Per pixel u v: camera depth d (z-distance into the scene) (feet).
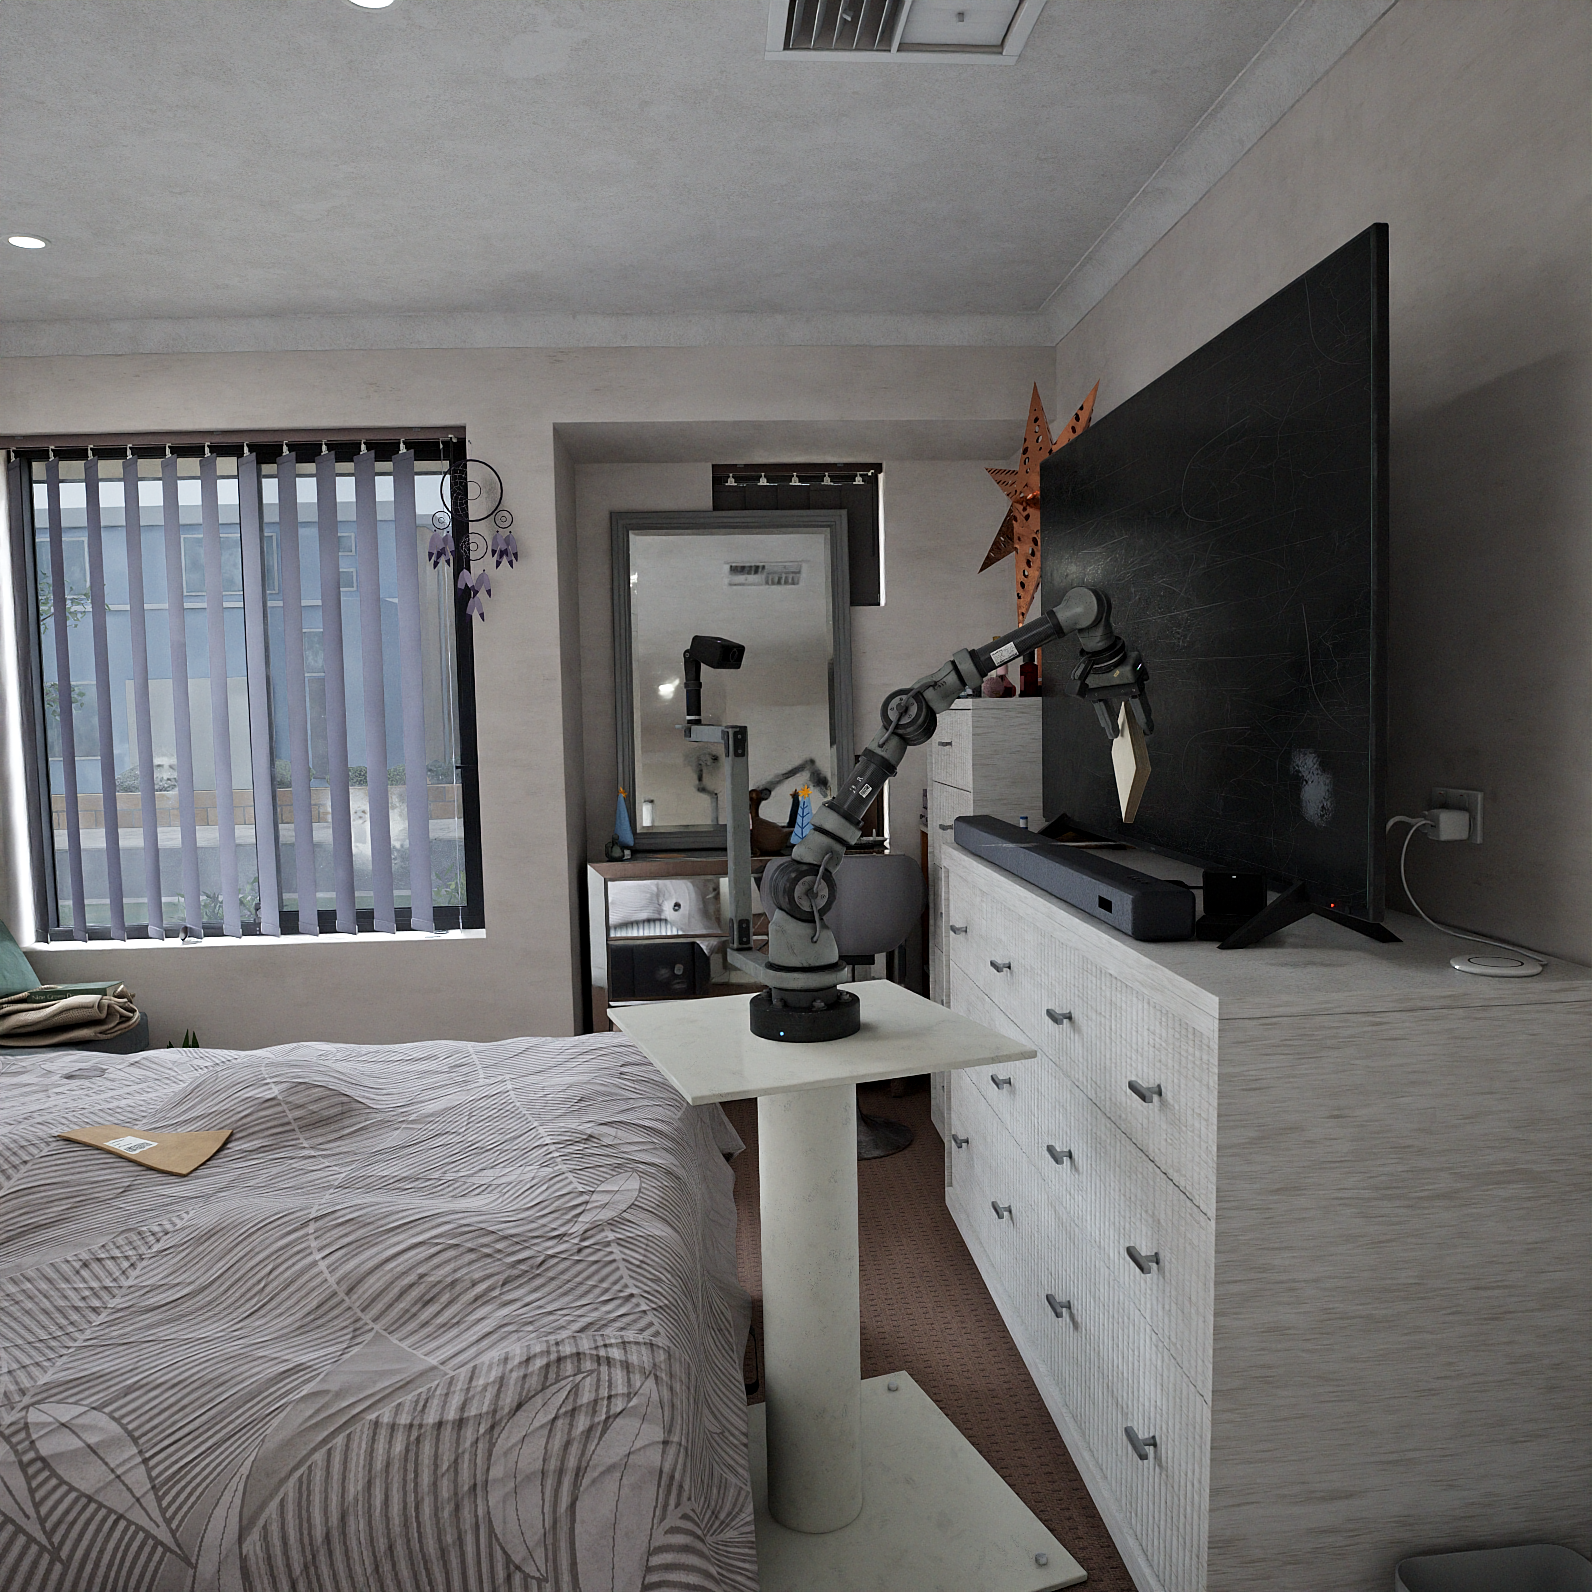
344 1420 3.883
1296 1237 4.603
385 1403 3.959
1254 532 5.753
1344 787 5.006
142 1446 3.793
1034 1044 7.276
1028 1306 7.551
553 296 11.044
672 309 11.502
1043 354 12.063
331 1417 3.897
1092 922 6.107
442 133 7.817
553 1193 5.650
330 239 9.524
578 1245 5.196
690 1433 4.270
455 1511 3.638
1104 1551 6.047
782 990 6.093
